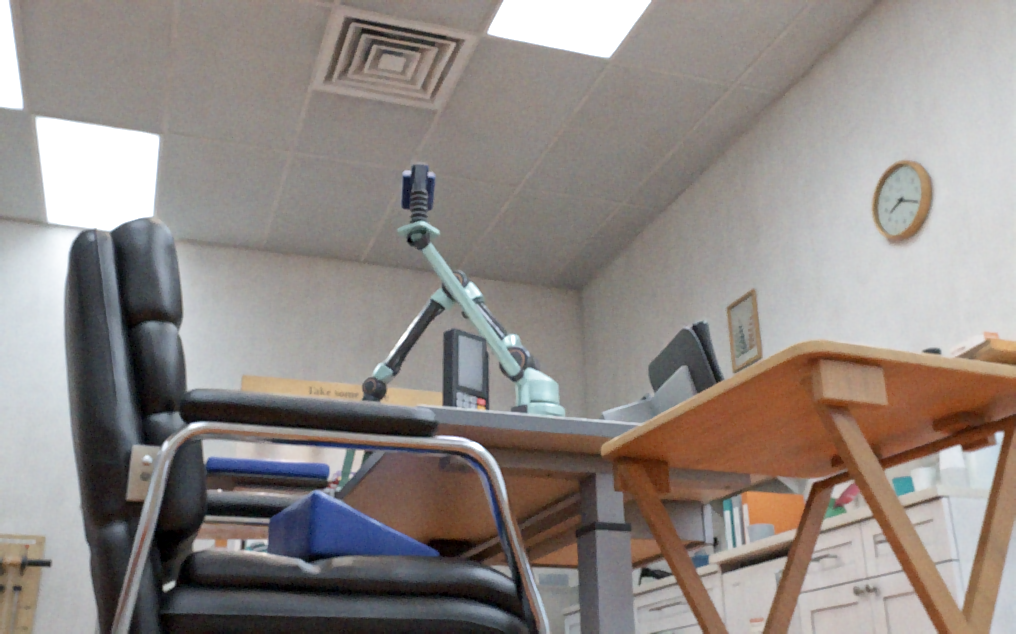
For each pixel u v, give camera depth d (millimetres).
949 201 3822
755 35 4542
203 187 5734
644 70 4770
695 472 1808
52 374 5816
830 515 3558
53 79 4788
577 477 1773
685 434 1382
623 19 4421
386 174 5624
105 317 1390
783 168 4893
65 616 5415
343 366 6373
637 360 6146
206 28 4457
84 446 1336
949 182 3833
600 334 6702
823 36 4554
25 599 5354
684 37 4549
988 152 3665
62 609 5422
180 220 6094
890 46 4244
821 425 1348
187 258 6298
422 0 4304
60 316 5941
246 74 4766
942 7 3974
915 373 1158
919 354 1138
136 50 4593
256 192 5792
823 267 4509
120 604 1216
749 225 5124
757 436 1394
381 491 2005
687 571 1442
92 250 1414
